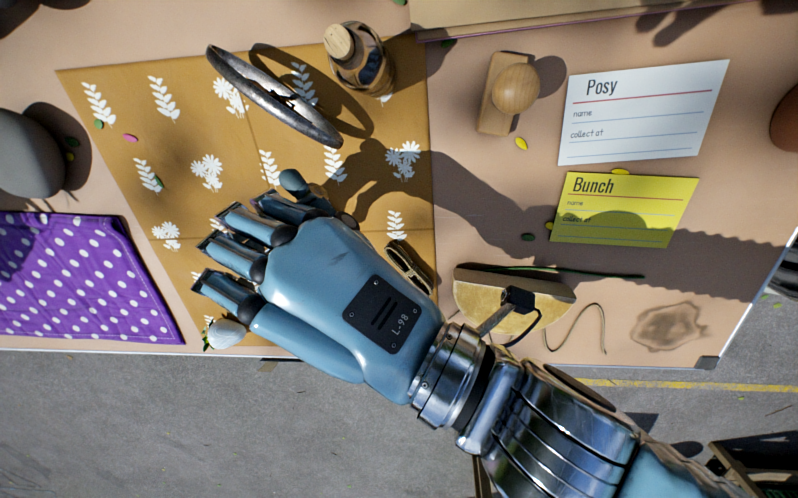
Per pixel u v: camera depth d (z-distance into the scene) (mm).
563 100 235
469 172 266
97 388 1638
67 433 1892
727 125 235
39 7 229
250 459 1887
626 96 228
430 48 225
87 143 278
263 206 191
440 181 272
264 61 235
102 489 2252
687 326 327
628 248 290
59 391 1677
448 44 220
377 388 152
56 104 263
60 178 279
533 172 262
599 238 284
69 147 281
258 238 167
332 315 147
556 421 131
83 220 309
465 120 246
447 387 139
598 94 228
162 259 334
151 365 1511
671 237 282
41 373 1608
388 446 1709
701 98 225
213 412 1670
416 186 274
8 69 252
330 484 1969
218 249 165
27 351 1527
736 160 246
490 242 297
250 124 259
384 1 213
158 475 2079
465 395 140
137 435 1844
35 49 243
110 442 1908
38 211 317
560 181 264
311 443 1750
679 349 345
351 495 2021
